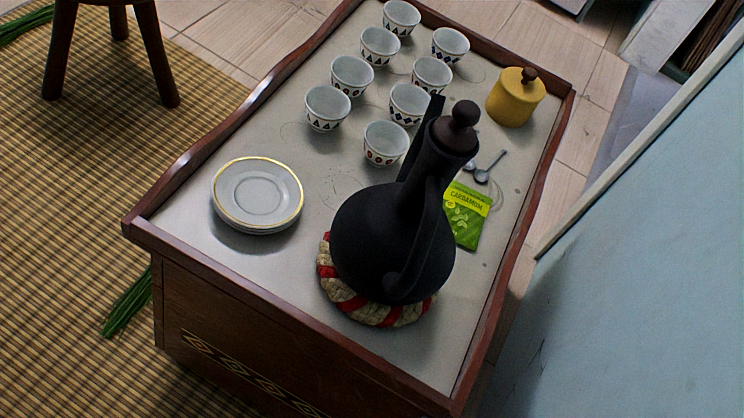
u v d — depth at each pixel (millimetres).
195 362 893
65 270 1047
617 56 2032
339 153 803
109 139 1240
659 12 1861
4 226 1062
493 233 793
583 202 1215
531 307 1176
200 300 731
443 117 514
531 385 900
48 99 1250
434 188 514
